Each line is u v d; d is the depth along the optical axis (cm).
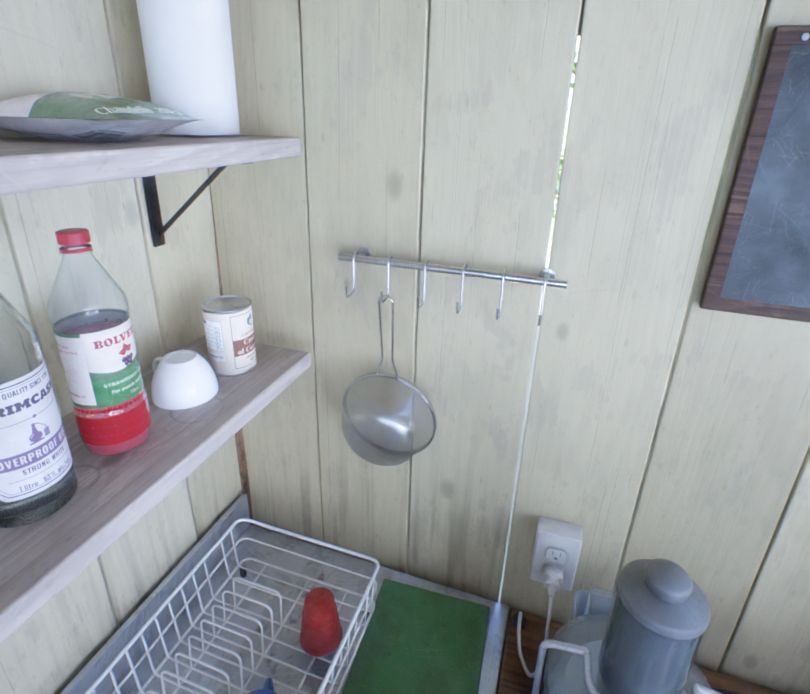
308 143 79.7
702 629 50.8
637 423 78.5
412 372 88.8
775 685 87.4
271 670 86.0
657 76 61.6
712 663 90.0
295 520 113.6
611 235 69.9
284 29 74.8
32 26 57.6
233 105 67.7
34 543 48.3
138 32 71.0
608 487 84.1
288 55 76.1
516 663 88.3
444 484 95.4
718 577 83.4
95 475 57.4
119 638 81.7
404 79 71.5
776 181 60.3
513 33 65.1
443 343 84.7
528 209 72.4
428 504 98.5
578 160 67.9
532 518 91.5
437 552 102.3
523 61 65.8
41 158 39.1
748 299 65.8
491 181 72.7
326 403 97.7
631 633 54.6
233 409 71.0
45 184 39.6
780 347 68.0
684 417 75.7
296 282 90.4
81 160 42.2
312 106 77.4
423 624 93.3
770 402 70.9
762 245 63.1
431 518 99.6
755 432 73.1
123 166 46.3
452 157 73.3
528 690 84.2
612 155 66.3
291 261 89.1
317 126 78.2
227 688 83.1
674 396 75.1
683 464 78.4
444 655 88.1
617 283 72.0
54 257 64.3
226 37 64.3
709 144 62.4
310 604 85.1
